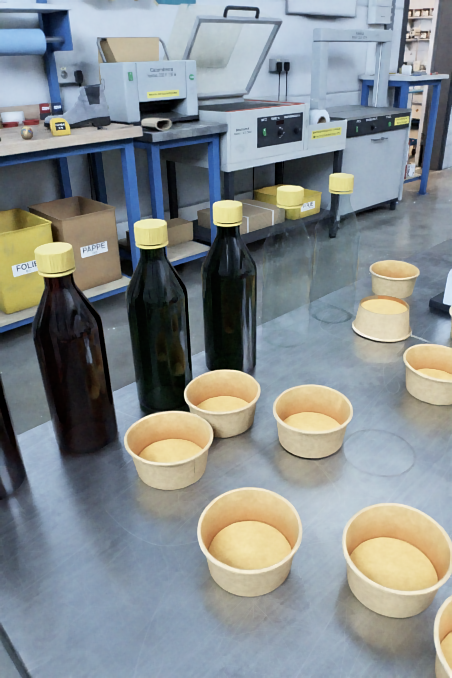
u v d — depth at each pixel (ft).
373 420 1.740
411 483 1.483
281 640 1.092
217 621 1.132
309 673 1.030
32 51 7.886
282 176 13.350
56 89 8.885
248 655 1.065
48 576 1.238
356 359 2.084
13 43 7.622
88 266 8.321
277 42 12.028
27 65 8.634
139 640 1.097
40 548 1.310
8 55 7.747
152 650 1.078
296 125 10.211
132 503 1.440
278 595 1.185
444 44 17.301
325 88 11.955
